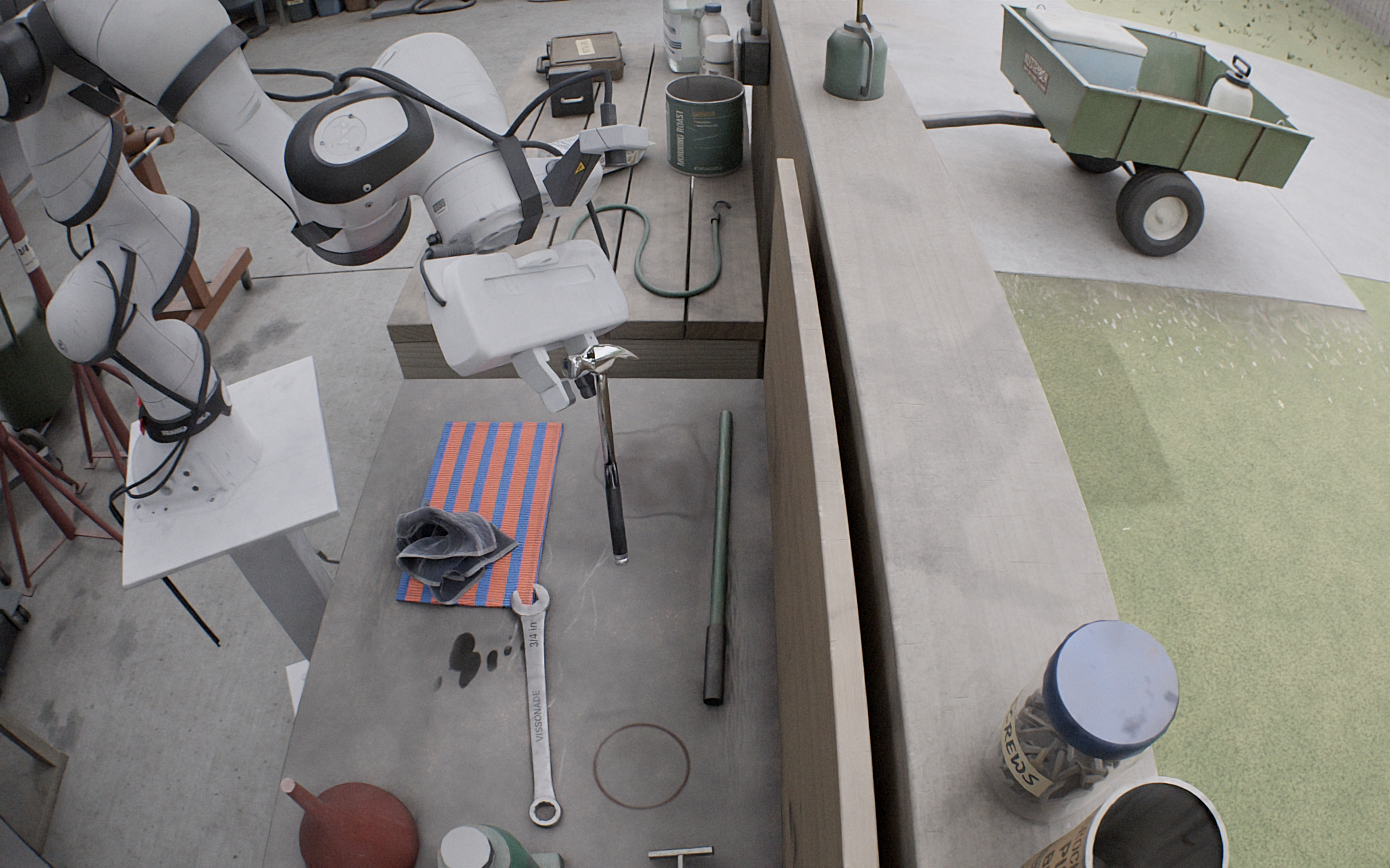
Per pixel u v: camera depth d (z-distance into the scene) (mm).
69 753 1518
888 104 1009
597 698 830
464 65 564
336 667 845
